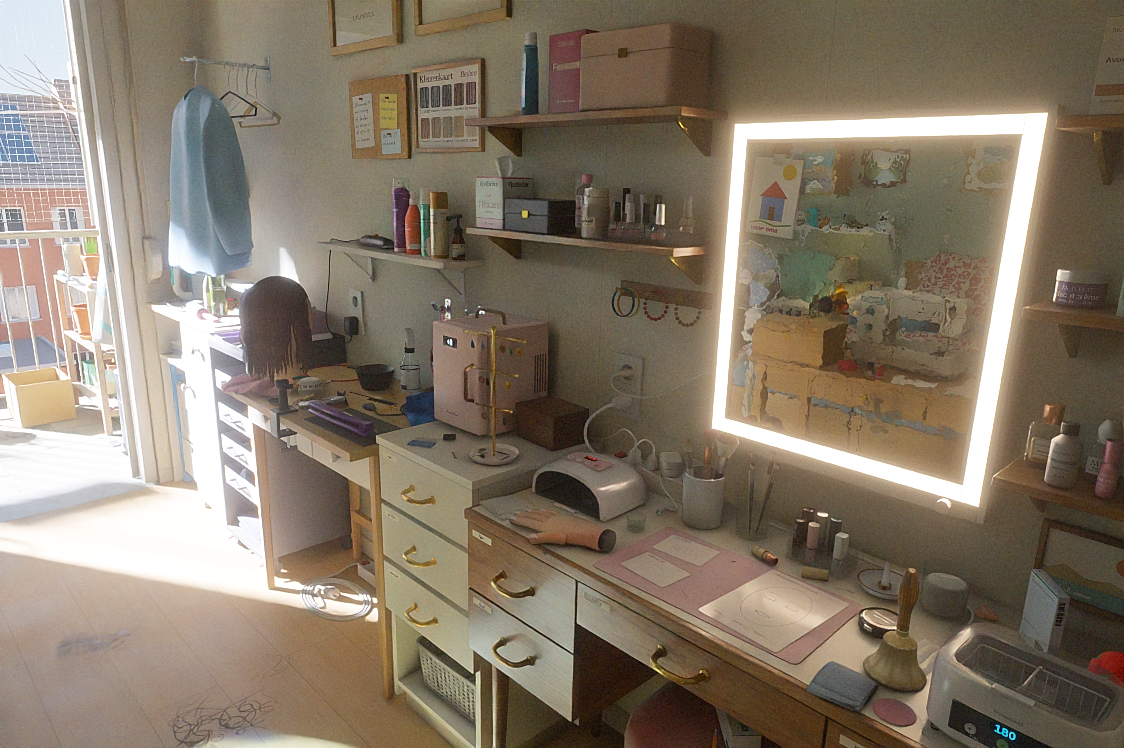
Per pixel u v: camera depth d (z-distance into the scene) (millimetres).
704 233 1588
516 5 1879
